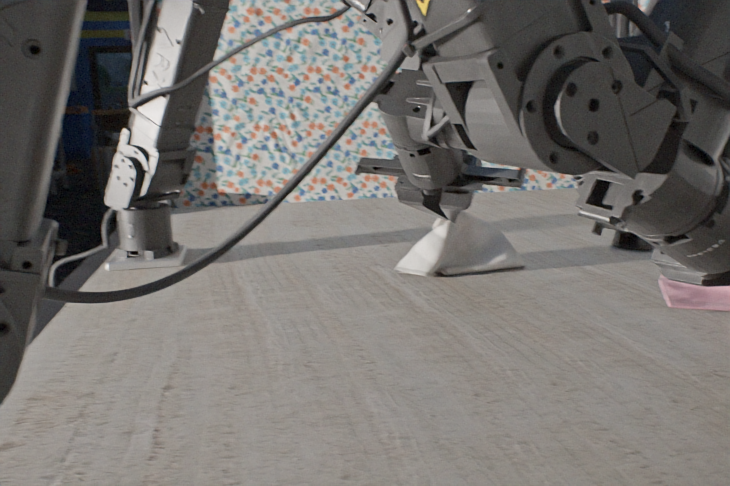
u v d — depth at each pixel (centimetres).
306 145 120.4
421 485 32.3
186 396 42.7
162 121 70.2
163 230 77.2
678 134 30.2
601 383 43.0
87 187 828.3
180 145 74.0
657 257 41.3
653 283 65.1
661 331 52.1
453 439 36.5
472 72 27.6
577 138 26.9
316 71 118.0
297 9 115.2
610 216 31.5
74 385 44.8
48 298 29.7
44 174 21.9
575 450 35.1
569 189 129.5
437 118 52.0
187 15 65.2
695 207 31.8
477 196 123.6
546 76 26.7
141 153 72.2
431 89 54.2
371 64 119.4
